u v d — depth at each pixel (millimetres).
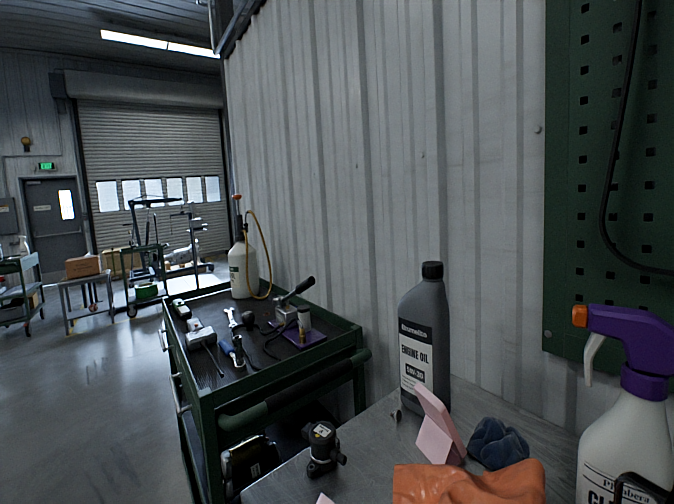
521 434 500
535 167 548
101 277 3999
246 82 1674
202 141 8580
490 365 664
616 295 442
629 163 414
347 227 1052
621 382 312
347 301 1101
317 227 1219
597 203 449
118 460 1803
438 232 719
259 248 1802
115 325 4020
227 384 761
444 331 525
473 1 603
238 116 1863
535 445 477
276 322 1087
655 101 386
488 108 607
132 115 7544
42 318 4495
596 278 459
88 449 1908
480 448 466
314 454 473
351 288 1072
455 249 707
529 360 594
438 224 717
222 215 9017
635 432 297
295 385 696
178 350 973
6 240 6368
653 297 408
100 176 7232
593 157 446
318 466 466
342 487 441
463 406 578
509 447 451
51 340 3710
